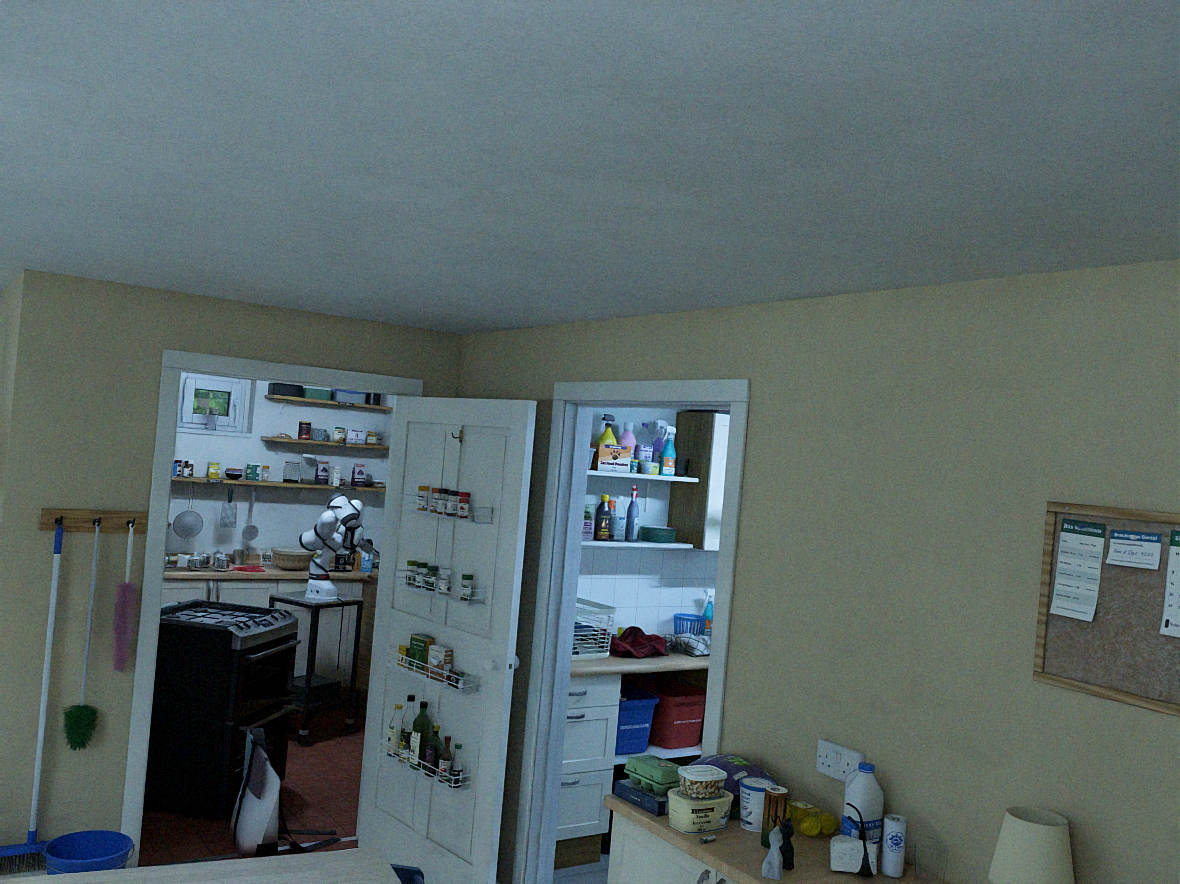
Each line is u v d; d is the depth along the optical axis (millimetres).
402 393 4666
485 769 3975
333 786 5406
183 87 1576
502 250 2667
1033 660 2331
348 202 2265
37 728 3906
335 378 4476
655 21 1193
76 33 1388
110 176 2210
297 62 1427
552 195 2048
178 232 2806
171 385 4106
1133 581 2147
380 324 4597
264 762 4413
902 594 2642
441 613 4265
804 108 1437
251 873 2277
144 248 3122
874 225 2068
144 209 2533
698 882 2533
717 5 1138
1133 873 2114
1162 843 2071
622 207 2098
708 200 1983
